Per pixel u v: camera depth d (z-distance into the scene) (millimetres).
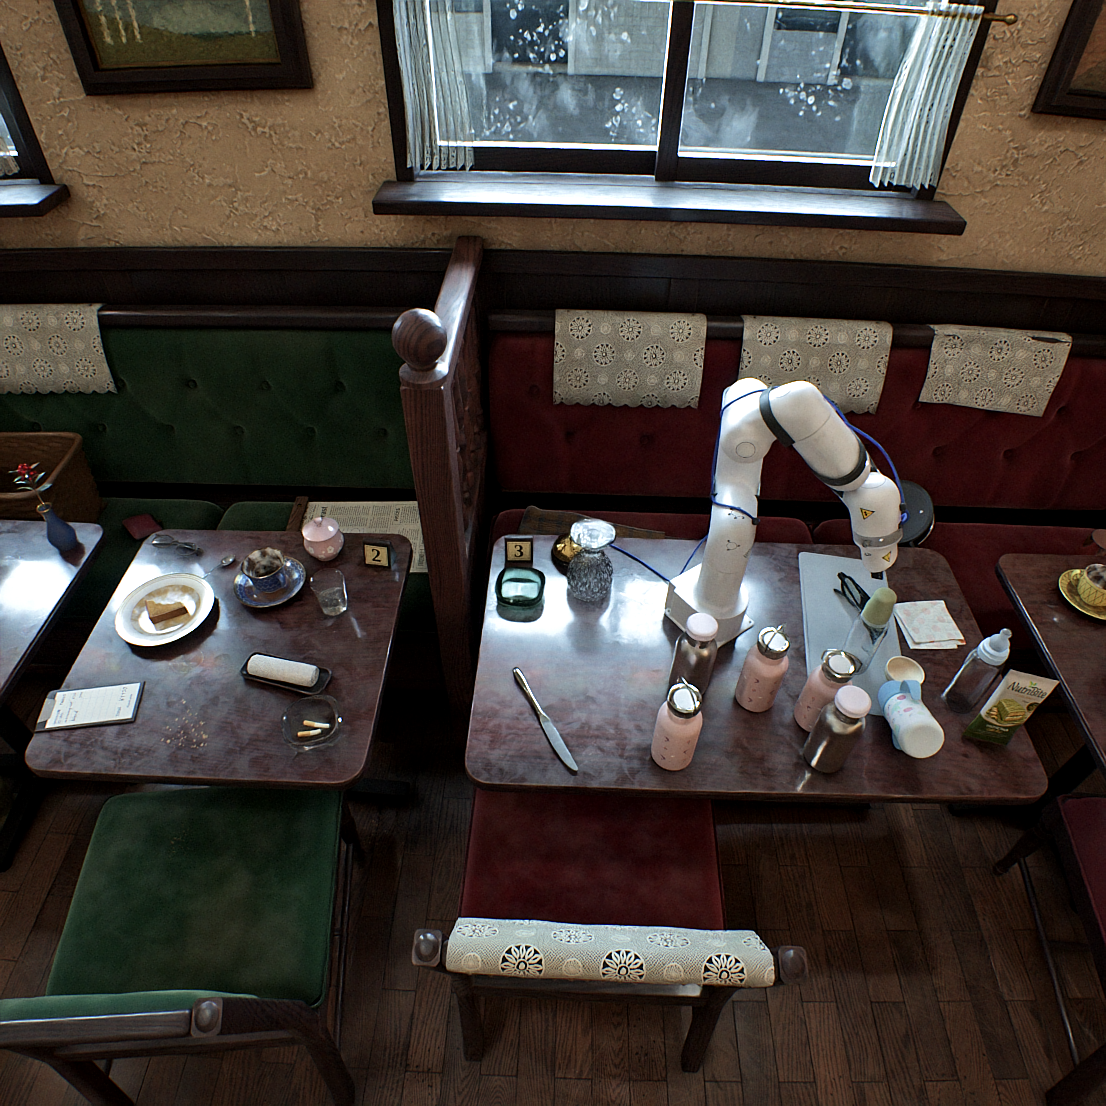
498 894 1284
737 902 1668
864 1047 1454
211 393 1830
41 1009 832
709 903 1285
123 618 1396
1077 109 1404
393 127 1508
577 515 1964
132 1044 1151
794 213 1488
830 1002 1517
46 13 1356
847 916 1645
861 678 1345
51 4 1345
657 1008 1509
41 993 1491
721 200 1525
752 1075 1421
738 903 1666
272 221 1654
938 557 1578
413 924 1623
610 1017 1496
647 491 1988
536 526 1933
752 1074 1422
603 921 1253
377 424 1885
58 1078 1381
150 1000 848
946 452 1888
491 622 1431
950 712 1294
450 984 1536
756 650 1225
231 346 1762
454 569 1447
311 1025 1146
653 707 1297
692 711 1100
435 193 1527
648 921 1254
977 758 1228
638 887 1294
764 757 1228
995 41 1353
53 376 1807
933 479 1932
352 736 1245
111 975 1168
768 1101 1388
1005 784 1193
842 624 1437
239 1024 850
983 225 1608
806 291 1732
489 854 1339
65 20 1341
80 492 1846
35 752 1206
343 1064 1323
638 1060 1439
